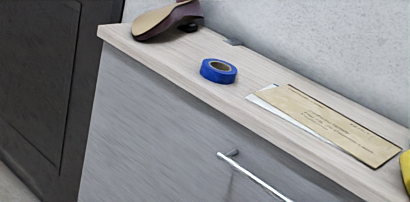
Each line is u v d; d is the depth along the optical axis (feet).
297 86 2.545
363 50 2.507
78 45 4.227
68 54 4.367
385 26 2.402
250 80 2.433
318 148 1.916
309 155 1.881
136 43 2.480
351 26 2.519
